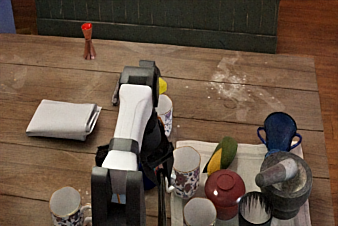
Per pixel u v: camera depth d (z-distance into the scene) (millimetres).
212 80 1771
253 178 1445
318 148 1528
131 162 864
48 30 3510
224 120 1623
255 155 1510
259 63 1840
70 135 1547
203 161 1495
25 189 1420
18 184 1433
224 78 1778
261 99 1696
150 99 981
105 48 1917
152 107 1009
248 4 3211
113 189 889
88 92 1730
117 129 915
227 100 1693
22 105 1684
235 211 1303
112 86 1752
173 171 1341
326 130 2831
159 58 1867
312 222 1329
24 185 1430
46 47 1928
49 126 1539
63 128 1520
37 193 1409
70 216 1229
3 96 1719
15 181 1441
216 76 1787
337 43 3456
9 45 1944
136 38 3442
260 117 1632
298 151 1518
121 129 912
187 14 3310
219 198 1279
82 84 1762
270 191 1283
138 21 3389
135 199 841
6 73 1813
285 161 1329
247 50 3363
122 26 3410
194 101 1691
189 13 3304
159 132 1122
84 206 1257
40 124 1559
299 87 1740
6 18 2794
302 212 1352
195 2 3258
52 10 3440
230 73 1799
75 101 1696
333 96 3046
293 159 1363
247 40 3325
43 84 1764
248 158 1501
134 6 3336
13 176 1455
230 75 1791
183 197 1376
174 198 1395
